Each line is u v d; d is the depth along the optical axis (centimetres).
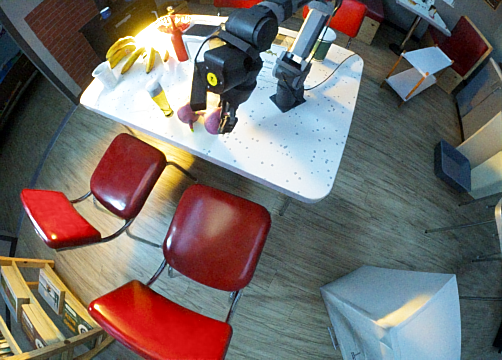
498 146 96.1
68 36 99.9
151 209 127.5
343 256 119.4
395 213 127.3
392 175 136.0
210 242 75.2
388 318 47.2
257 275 116.3
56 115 158.3
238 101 39.4
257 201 129.9
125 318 37.9
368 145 143.1
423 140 146.9
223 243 75.2
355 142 143.5
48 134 150.3
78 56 126.1
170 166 136.7
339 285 101.9
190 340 41.2
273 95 63.3
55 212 51.0
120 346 95.1
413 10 114.2
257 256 75.2
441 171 127.1
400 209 128.2
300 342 102.5
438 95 168.6
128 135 90.6
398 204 129.3
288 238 123.1
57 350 43.1
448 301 41.4
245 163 56.6
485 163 110.1
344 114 62.3
